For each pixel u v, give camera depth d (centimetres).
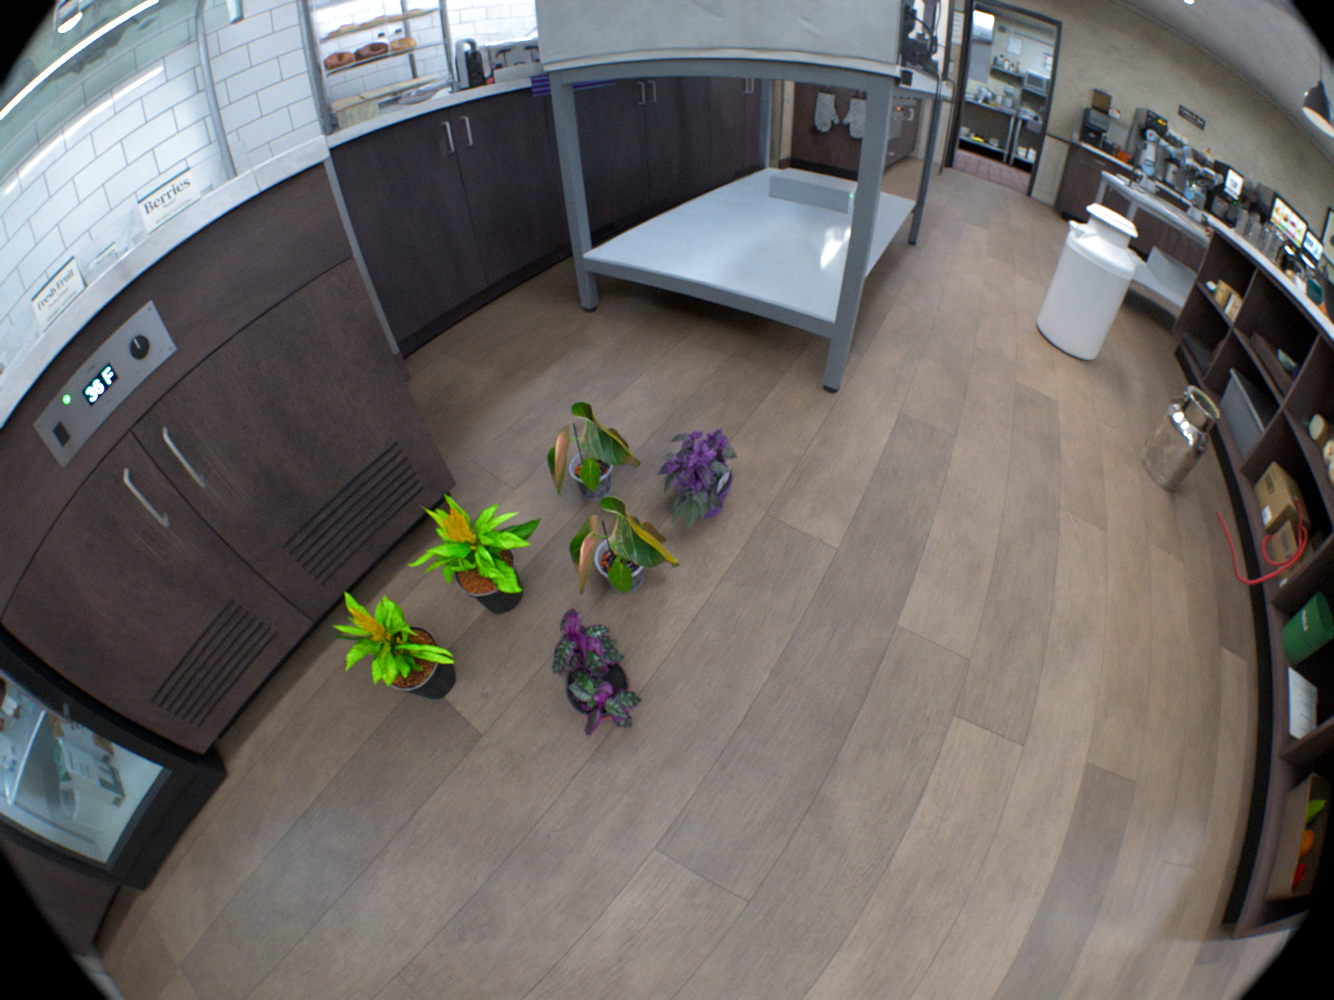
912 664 79.0
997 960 36.4
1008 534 96.7
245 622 60.4
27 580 17.8
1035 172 340.3
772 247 148.8
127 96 26.5
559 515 106.2
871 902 50.6
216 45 40.1
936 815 59.1
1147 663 67.8
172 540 44.7
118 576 35.5
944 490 106.8
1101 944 28.9
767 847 59.6
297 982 29.6
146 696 40.0
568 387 137.5
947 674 76.7
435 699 77.0
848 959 43.9
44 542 21.6
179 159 50.5
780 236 156.2
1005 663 76.1
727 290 128.7
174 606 46.1
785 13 66.7
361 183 104.8
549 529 103.7
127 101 27.4
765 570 95.1
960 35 285.7
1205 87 126.6
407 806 62.2
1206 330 140.1
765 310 126.2
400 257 129.4
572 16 86.2
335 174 91.7
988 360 144.8
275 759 63.2
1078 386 136.2
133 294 29.4
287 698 73.0
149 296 31.9
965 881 49.5
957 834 55.9
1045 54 376.8
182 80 38.3
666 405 130.2
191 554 48.4
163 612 44.0
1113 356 152.7
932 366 141.4
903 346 149.1
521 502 109.0
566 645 66.0
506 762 69.8
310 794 60.0
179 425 42.4
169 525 43.9
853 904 50.9
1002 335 157.1
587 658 66.1
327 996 29.9
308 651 81.2
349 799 61.1
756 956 46.4
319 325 58.7
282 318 52.6
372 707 74.5
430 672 70.5
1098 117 231.0
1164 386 139.7
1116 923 30.7
